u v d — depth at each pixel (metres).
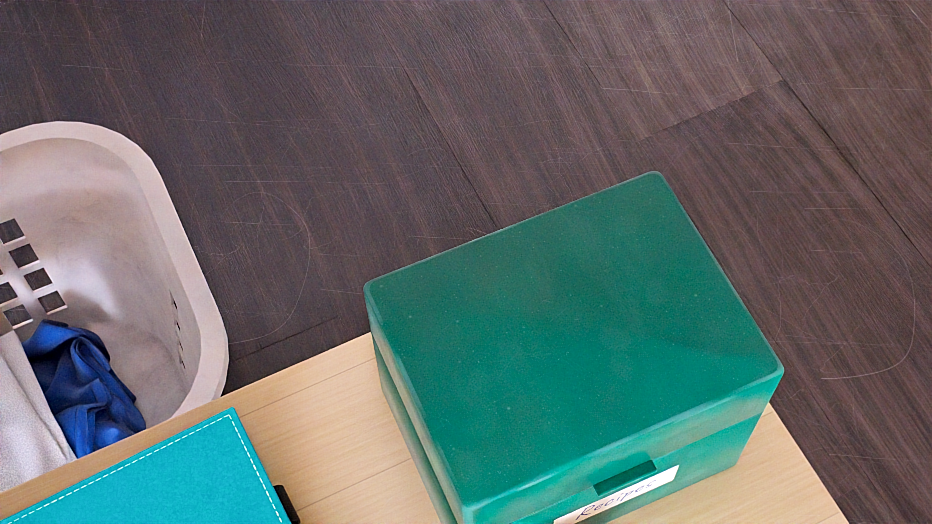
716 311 0.570
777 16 1.402
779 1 1.413
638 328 0.566
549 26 1.399
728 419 0.577
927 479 1.123
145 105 1.350
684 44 1.383
